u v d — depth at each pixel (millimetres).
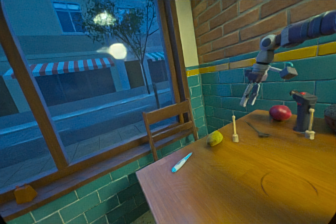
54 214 764
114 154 968
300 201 279
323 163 357
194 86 1160
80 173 831
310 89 586
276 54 654
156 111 875
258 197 300
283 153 415
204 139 581
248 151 451
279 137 496
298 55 589
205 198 319
